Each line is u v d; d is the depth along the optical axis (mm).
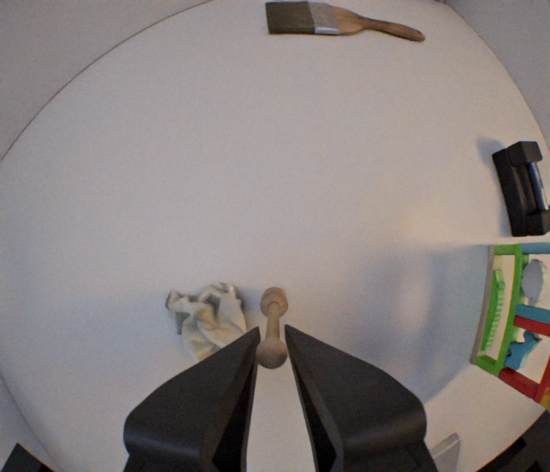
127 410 187
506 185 164
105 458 188
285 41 189
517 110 173
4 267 202
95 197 193
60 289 194
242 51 191
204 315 168
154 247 189
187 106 191
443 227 178
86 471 190
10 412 170
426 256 179
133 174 192
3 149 197
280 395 181
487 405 167
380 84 184
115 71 198
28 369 197
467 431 167
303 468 177
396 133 182
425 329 177
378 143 183
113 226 191
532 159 120
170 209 189
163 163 190
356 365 56
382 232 181
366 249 181
